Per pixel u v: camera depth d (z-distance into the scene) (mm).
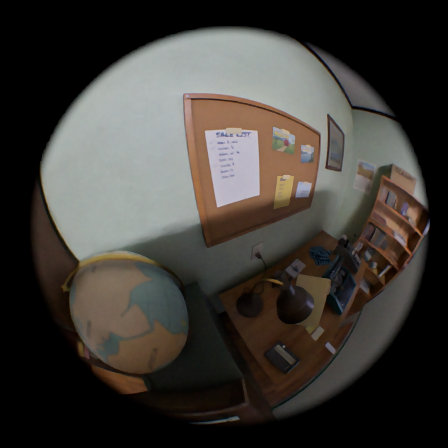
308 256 810
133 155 184
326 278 481
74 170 86
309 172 486
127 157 178
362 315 206
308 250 863
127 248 287
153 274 172
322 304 418
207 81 140
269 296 602
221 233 425
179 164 256
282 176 415
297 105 260
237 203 389
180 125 200
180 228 352
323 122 355
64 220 103
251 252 600
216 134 242
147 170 223
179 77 105
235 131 254
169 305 151
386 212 524
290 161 395
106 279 92
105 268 103
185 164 263
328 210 969
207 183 308
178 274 448
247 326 466
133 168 201
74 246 152
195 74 113
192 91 150
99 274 89
